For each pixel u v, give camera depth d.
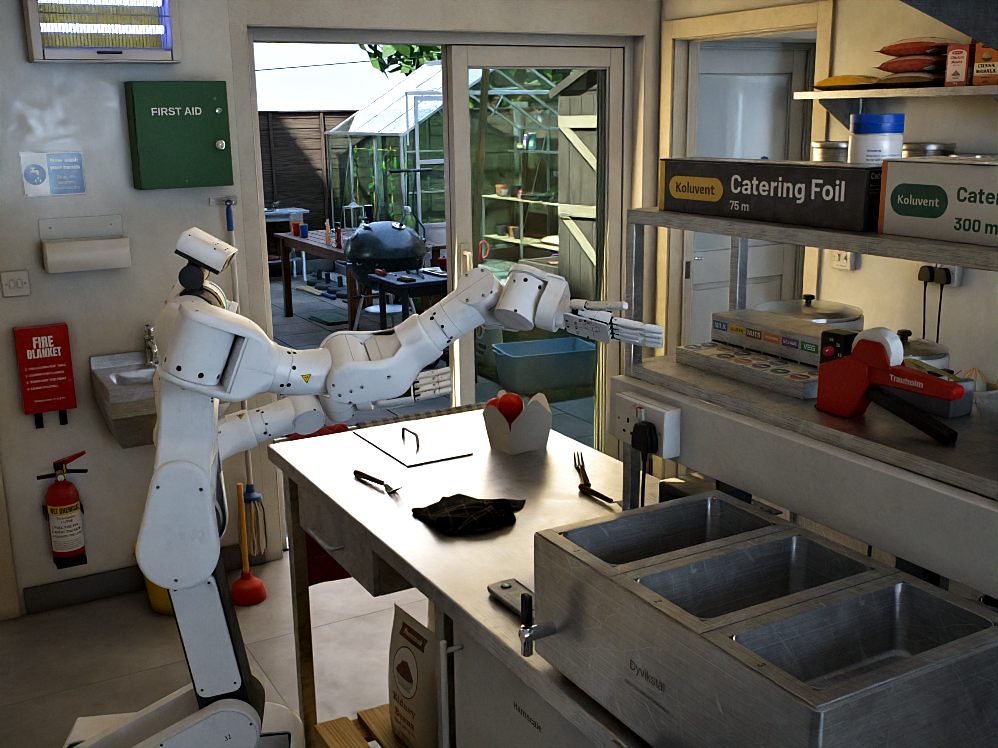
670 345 4.933
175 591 2.141
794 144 5.500
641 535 1.675
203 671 2.189
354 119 12.000
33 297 3.655
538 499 2.339
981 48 3.097
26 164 3.558
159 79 3.710
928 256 1.401
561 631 1.568
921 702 1.200
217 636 2.176
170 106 3.621
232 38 3.802
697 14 4.457
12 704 3.262
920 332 3.677
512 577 1.948
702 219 1.786
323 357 1.920
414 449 2.688
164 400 2.046
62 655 3.556
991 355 3.445
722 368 1.912
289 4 3.876
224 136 3.729
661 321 4.919
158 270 3.840
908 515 1.446
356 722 2.939
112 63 3.605
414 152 12.430
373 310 7.661
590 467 2.543
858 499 1.521
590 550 1.631
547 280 1.883
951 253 1.370
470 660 1.910
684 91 4.680
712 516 1.735
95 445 3.857
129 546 3.993
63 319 3.716
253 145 3.916
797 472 1.622
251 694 2.255
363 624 3.737
